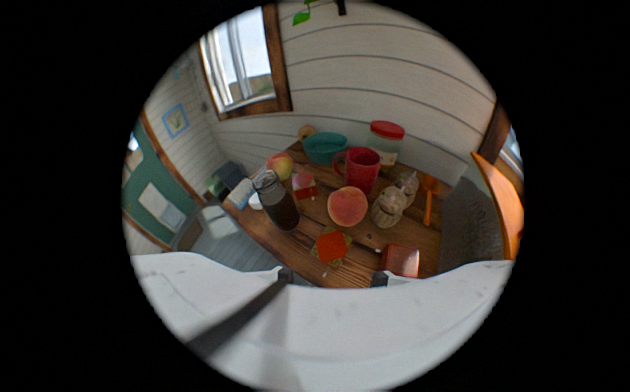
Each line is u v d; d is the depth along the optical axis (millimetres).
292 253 243
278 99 436
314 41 203
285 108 460
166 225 860
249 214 310
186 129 833
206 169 1326
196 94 701
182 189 1056
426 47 88
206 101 721
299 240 260
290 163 353
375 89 270
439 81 143
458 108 157
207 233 1142
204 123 1023
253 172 1272
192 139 970
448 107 178
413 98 228
